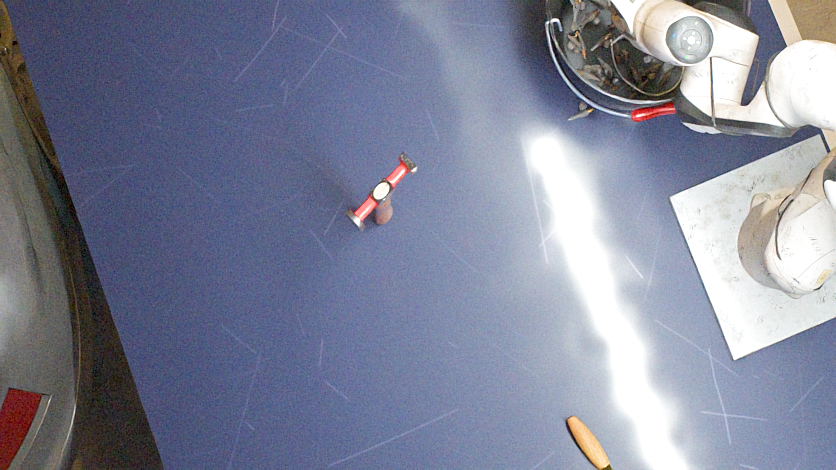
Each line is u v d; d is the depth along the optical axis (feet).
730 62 7.708
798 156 9.051
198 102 9.121
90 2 9.201
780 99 7.131
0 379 8.222
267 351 8.920
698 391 8.908
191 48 9.167
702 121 7.738
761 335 8.902
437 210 9.043
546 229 9.032
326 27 9.191
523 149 9.098
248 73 9.148
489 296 8.975
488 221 9.036
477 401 8.889
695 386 8.911
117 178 9.054
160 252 8.995
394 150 9.091
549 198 9.058
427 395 8.892
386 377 8.904
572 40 9.101
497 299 8.973
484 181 9.069
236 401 8.878
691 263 9.011
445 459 8.842
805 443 8.871
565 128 9.117
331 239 9.014
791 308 8.926
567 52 9.166
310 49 9.172
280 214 9.032
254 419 8.865
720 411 8.893
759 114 7.305
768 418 8.889
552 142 9.105
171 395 8.880
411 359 8.920
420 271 8.992
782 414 8.893
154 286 8.967
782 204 8.274
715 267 8.956
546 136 9.110
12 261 8.460
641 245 9.024
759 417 8.890
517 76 9.159
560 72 8.520
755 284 8.944
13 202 8.705
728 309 8.922
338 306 8.959
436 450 8.848
